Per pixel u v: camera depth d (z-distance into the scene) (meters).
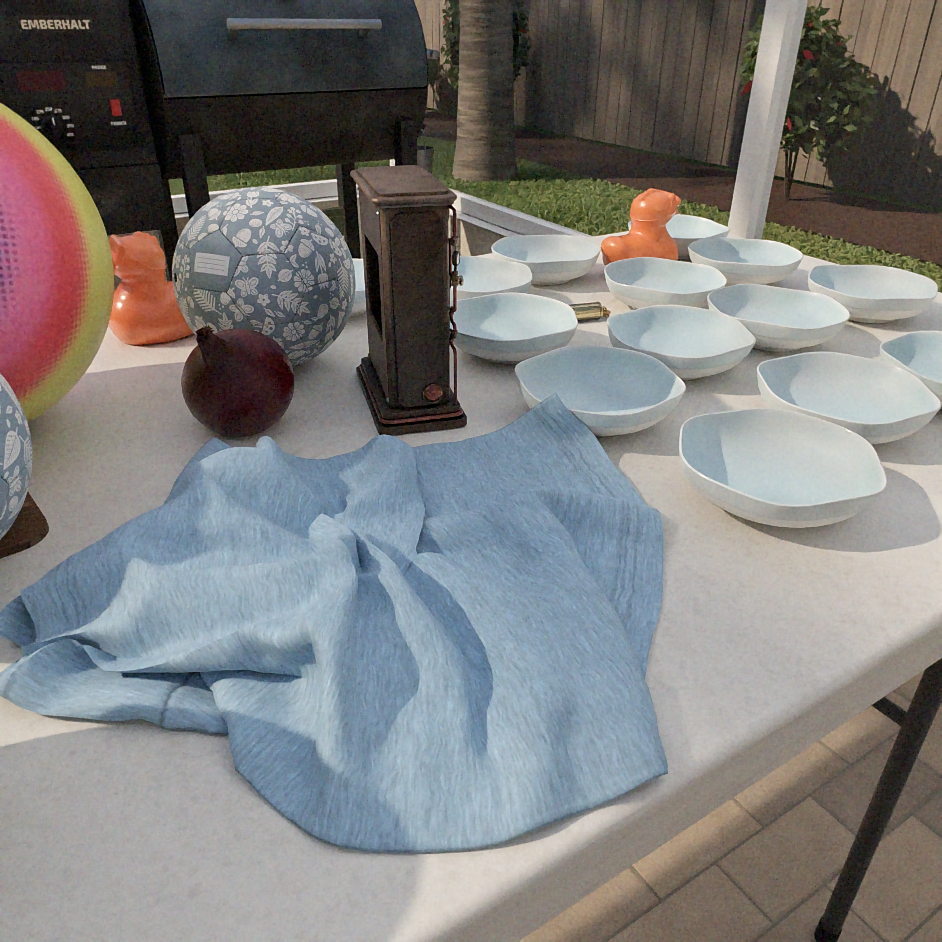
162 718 0.317
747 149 1.500
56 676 0.337
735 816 1.127
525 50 6.879
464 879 0.268
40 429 0.548
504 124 5.110
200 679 0.338
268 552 0.383
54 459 0.512
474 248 2.359
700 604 0.394
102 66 1.572
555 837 0.282
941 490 0.490
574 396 0.583
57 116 1.568
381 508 0.435
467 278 0.819
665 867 1.059
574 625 0.351
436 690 0.319
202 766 0.307
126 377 0.627
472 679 0.339
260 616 0.341
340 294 0.595
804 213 4.476
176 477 0.494
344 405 0.587
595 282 0.859
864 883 1.043
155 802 0.293
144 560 0.357
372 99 1.847
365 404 0.588
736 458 0.501
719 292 0.730
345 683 0.302
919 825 1.118
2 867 0.270
